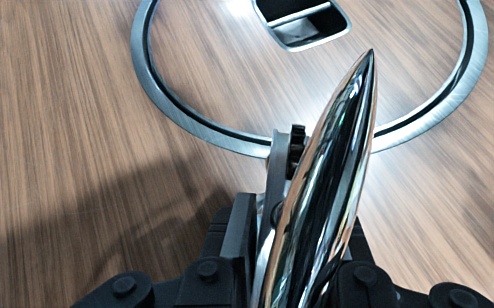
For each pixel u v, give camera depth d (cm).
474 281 23.0
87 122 32.8
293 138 11.1
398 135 29.2
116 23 40.1
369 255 9.0
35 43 39.4
